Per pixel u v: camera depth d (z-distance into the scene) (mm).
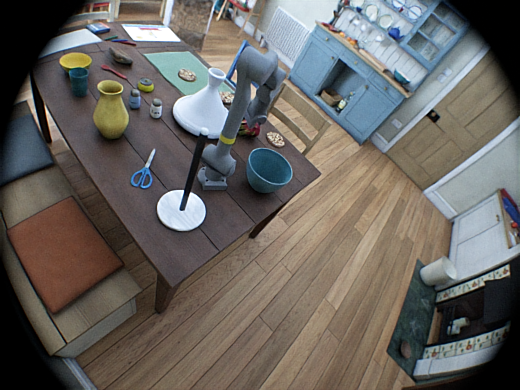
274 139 1186
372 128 3088
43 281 693
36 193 852
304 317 1563
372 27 2861
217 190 881
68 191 920
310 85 3350
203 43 2823
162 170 826
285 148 1213
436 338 1962
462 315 2035
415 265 2390
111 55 990
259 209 918
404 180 3378
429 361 1623
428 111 2934
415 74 2821
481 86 2443
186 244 719
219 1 3639
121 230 1364
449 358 1503
